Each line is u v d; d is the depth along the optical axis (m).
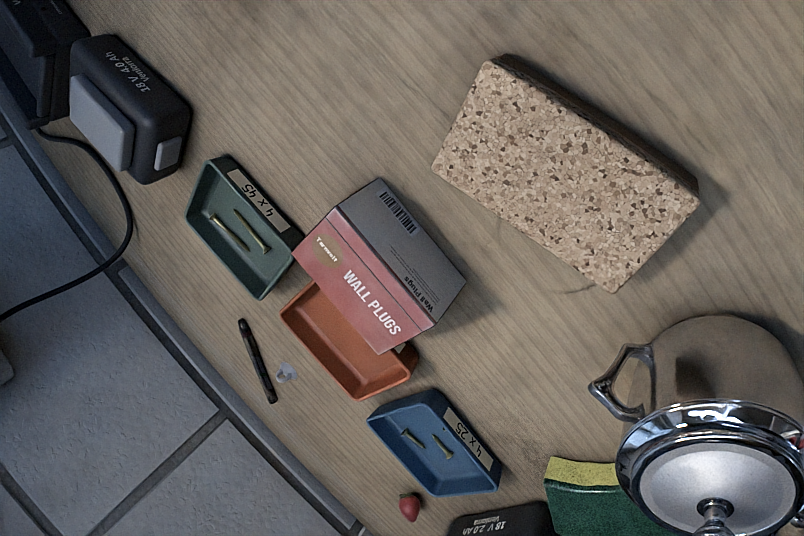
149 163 0.333
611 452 0.288
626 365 0.252
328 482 0.528
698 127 0.178
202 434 0.497
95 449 0.420
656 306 0.227
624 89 0.187
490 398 0.321
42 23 0.328
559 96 0.187
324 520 0.526
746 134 0.169
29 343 0.425
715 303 0.209
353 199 0.253
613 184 0.183
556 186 0.197
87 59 0.310
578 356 0.267
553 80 0.202
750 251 0.189
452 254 0.279
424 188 0.266
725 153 0.177
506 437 0.333
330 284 0.273
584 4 0.179
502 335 0.289
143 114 0.305
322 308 0.362
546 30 0.192
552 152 0.190
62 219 0.505
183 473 0.461
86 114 0.317
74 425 0.418
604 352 0.256
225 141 0.333
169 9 0.298
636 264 0.194
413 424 0.376
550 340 0.272
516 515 0.347
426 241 0.275
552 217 0.205
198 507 0.452
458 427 0.335
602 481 0.279
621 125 0.195
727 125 0.171
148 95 0.313
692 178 0.182
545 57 0.198
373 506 0.501
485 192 0.216
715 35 0.158
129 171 0.345
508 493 0.365
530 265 0.255
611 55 0.183
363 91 0.255
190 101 0.332
